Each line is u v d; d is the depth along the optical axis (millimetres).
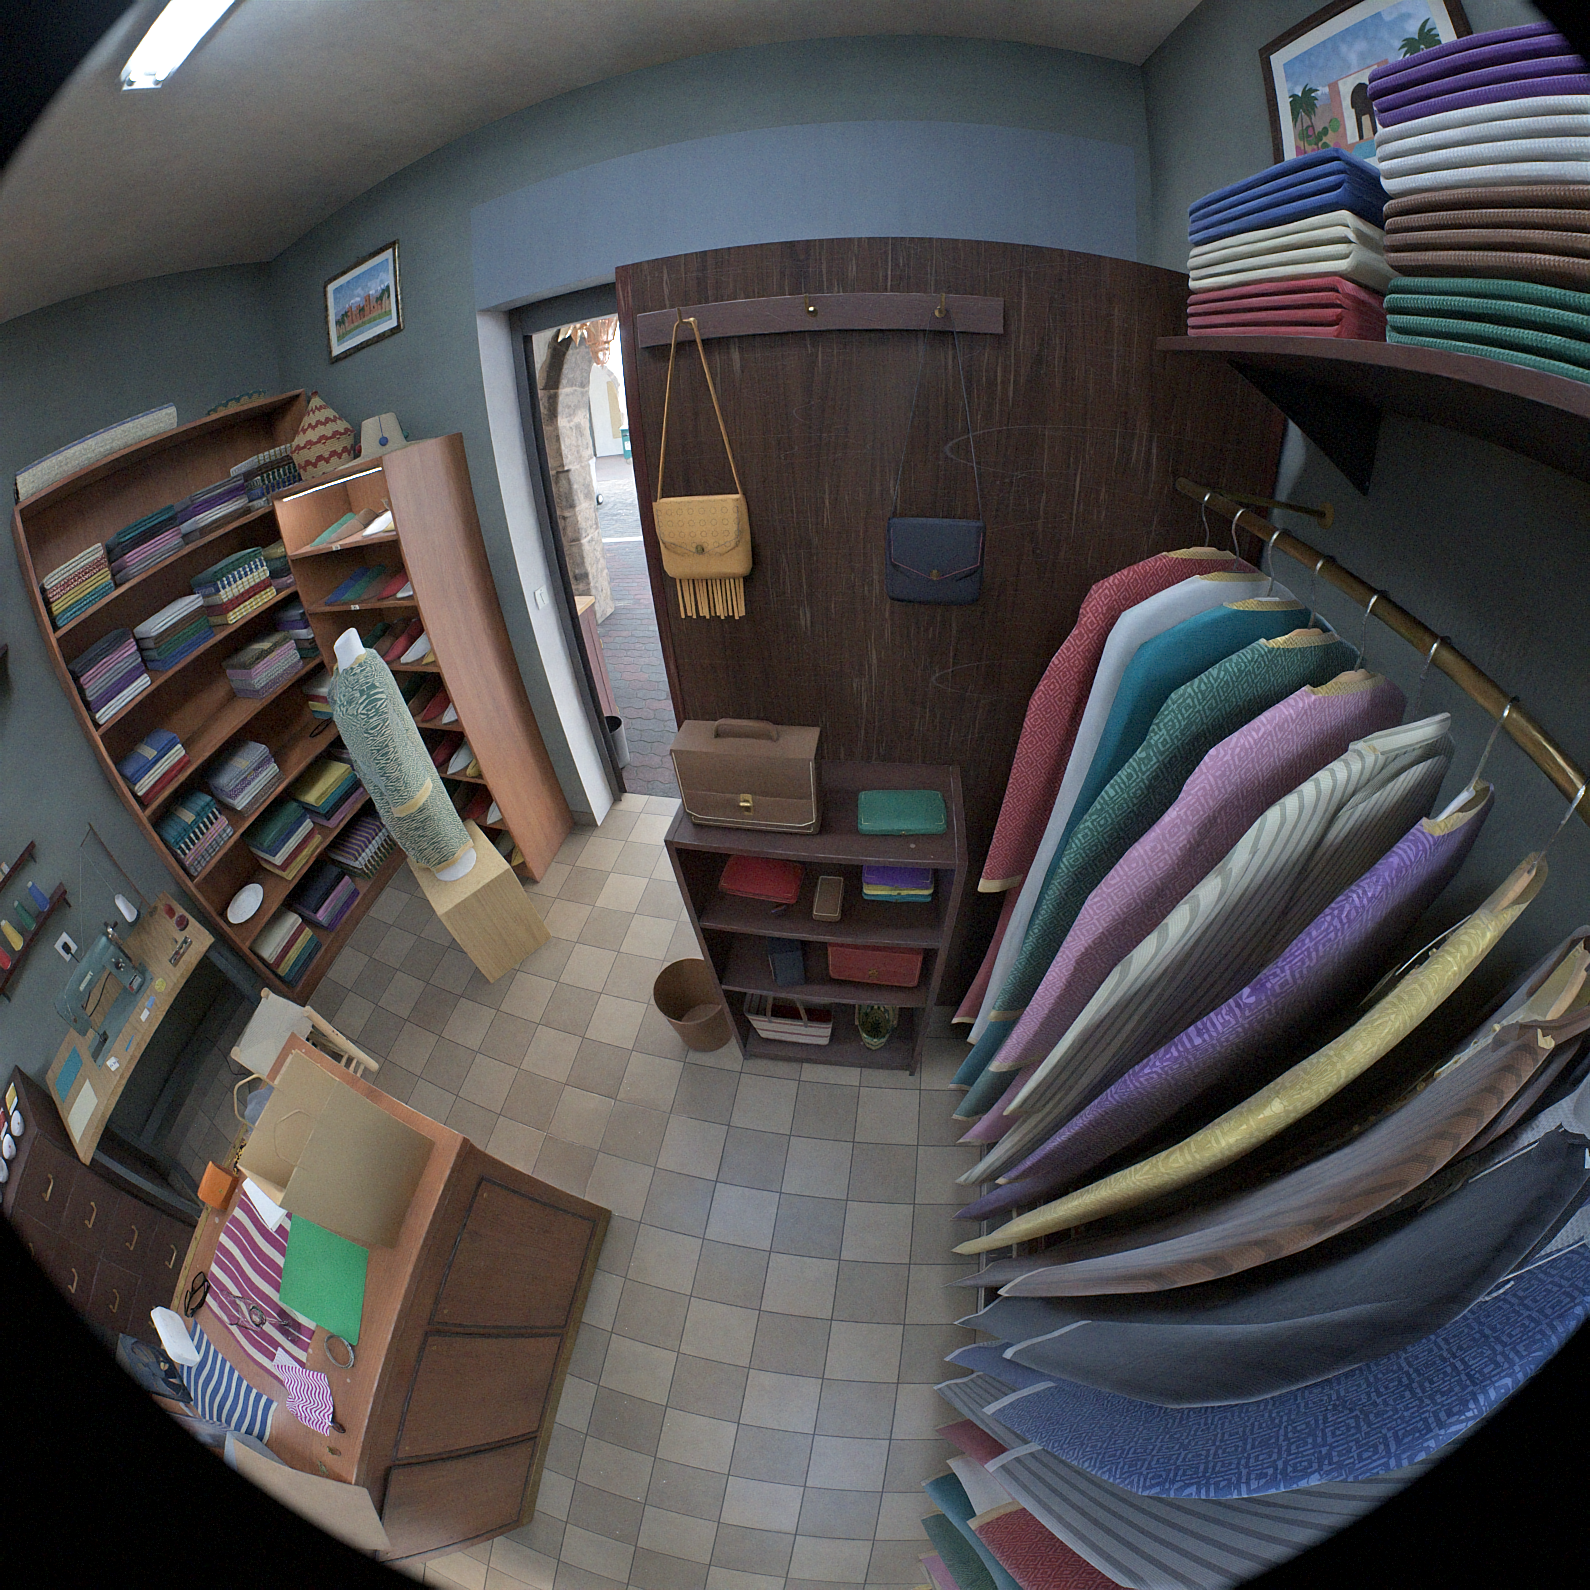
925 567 911
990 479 889
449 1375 318
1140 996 430
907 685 1122
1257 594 611
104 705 740
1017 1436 231
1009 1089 771
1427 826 229
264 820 1557
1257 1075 551
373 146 802
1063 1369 213
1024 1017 596
